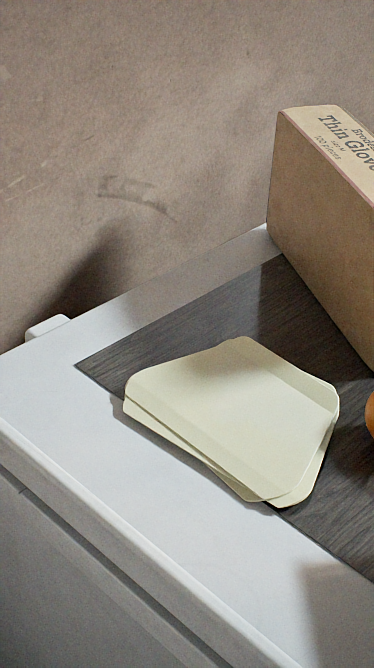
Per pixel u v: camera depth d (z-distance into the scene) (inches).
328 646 20.60
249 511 23.65
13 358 28.06
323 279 30.24
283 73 36.22
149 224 34.64
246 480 24.05
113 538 23.09
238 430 25.28
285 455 24.56
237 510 23.66
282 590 21.76
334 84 38.96
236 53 33.77
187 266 32.41
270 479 23.99
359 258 27.65
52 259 31.88
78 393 26.93
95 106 30.12
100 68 29.54
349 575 22.18
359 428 26.18
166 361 28.17
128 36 29.76
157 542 22.73
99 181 31.79
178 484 24.28
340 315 29.50
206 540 22.85
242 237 34.08
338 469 24.88
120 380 27.39
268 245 33.72
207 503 23.80
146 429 25.87
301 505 23.81
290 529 23.23
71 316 33.88
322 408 25.75
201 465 24.86
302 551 22.70
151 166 33.29
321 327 29.85
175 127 33.26
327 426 25.26
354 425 26.27
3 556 29.02
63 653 28.71
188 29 31.51
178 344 28.85
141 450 25.21
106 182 32.05
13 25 26.52
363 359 28.47
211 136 34.88
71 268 32.74
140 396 26.41
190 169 34.88
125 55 30.04
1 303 31.11
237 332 29.46
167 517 23.38
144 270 35.64
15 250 30.49
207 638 21.73
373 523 23.43
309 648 20.55
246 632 20.75
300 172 30.62
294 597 21.61
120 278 34.86
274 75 35.88
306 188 30.37
